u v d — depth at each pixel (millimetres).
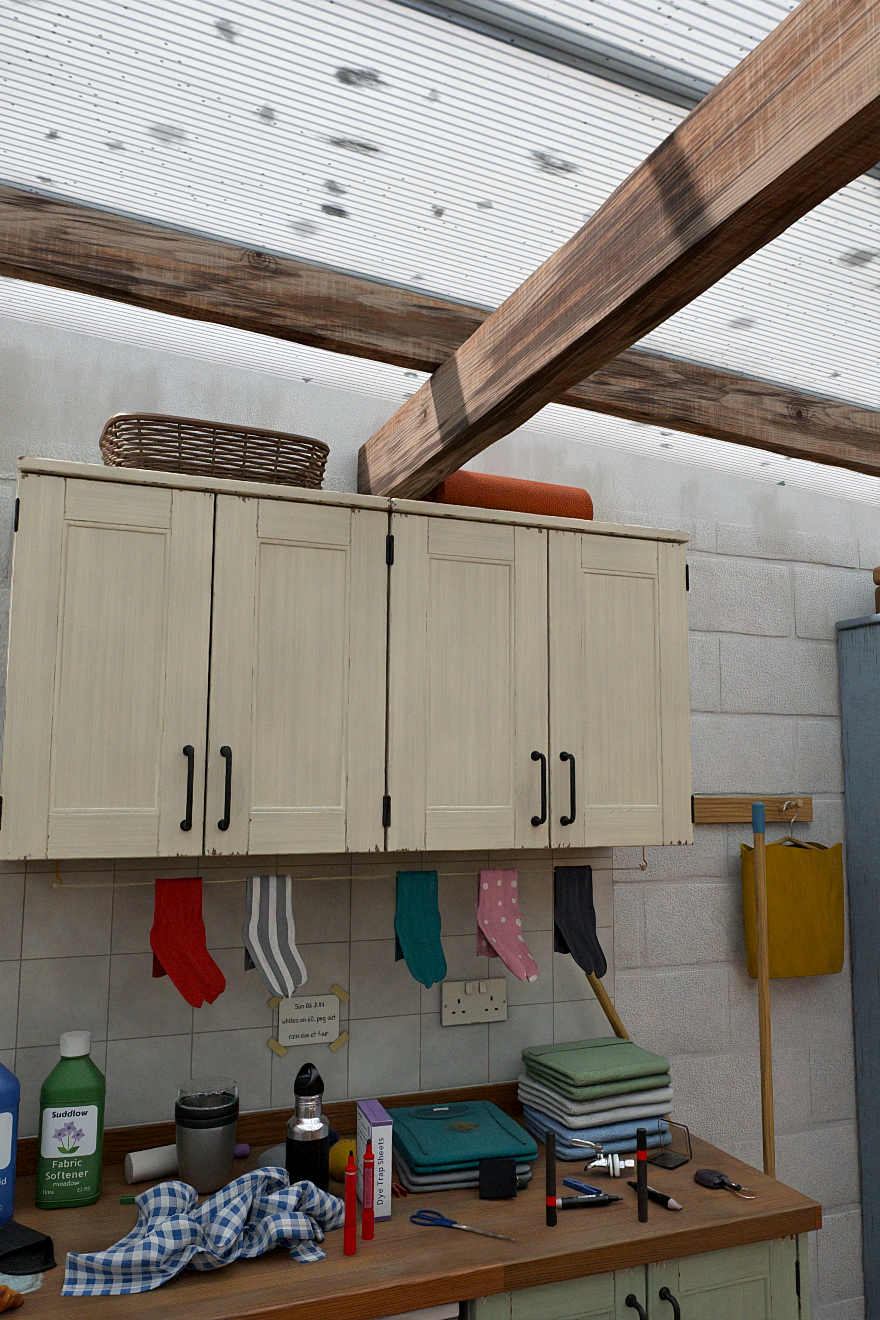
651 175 1136
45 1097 1656
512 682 1902
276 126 1337
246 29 1170
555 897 1954
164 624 1675
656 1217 1618
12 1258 1449
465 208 1492
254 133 1354
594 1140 1869
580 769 1933
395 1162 1834
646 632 2029
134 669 1654
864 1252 2422
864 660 2516
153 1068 1881
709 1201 1681
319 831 1732
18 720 1575
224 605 1714
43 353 1962
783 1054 2417
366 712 1787
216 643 1702
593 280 1248
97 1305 1340
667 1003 2313
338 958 2032
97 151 1415
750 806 2431
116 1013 1868
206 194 1500
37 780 1576
